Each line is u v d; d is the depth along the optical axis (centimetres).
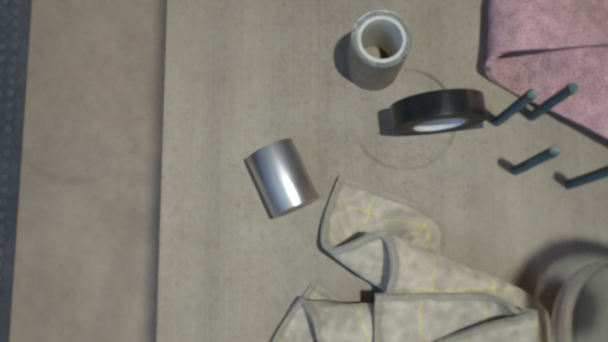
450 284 41.2
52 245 144.7
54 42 152.0
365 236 41.3
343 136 46.3
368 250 41.6
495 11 45.5
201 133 46.2
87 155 147.9
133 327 142.1
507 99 46.7
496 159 46.1
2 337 141.3
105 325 142.1
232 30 47.4
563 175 45.9
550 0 45.4
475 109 41.2
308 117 46.5
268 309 44.4
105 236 145.1
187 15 47.6
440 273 41.0
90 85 150.5
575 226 45.3
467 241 45.1
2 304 142.4
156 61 151.4
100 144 148.3
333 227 44.4
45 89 150.2
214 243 45.0
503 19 44.9
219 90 46.7
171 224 45.2
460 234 45.2
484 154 46.1
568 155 46.1
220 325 44.2
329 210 44.7
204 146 46.1
